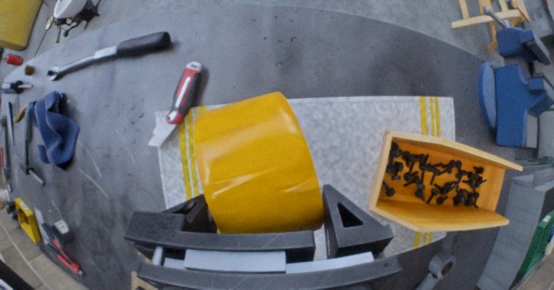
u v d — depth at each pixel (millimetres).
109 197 329
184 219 80
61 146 305
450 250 345
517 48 205
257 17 323
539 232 221
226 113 125
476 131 336
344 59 328
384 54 328
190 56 324
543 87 141
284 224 111
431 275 319
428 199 315
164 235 72
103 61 320
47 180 324
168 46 312
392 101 327
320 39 326
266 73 327
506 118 267
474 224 204
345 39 327
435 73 331
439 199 317
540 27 604
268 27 324
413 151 322
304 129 326
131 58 321
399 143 321
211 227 111
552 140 836
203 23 322
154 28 320
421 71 330
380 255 99
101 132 325
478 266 352
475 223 208
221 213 101
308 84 328
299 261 78
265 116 119
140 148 327
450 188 309
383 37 327
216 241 71
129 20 318
